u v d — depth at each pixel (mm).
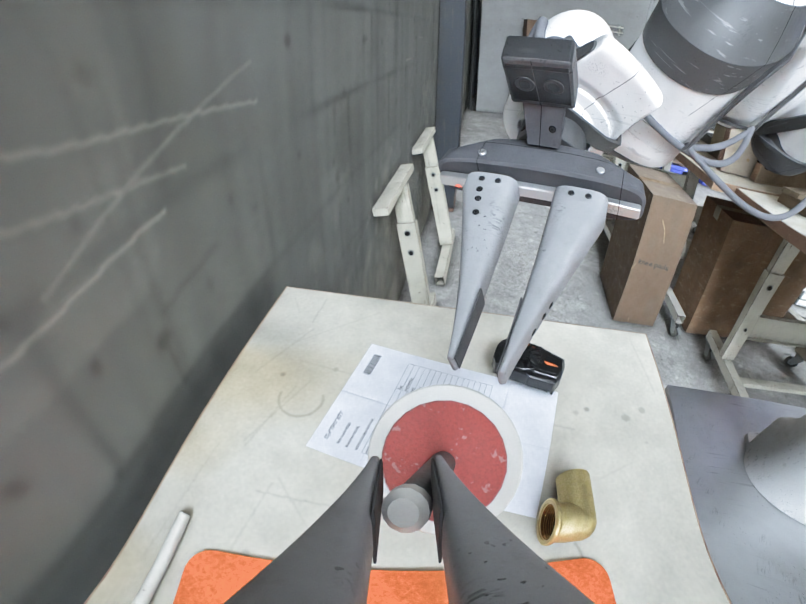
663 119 285
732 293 1564
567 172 250
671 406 644
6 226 208
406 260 1575
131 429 350
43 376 244
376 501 120
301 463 392
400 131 1452
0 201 203
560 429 427
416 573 302
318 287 865
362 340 540
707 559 290
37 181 223
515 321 225
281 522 338
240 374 485
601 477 374
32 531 243
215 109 420
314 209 781
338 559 83
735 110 374
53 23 217
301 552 84
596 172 244
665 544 305
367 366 502
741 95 248
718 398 647
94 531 294
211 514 336
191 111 378
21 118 208
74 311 272
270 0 460
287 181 647
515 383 482
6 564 233
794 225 959
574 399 461
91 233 280
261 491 363
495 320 576
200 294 460
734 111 377
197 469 374
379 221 1331
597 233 245
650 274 1634
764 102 349
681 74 244
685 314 1758
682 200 1417
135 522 348
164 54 313
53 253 245
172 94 341
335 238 929
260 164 552
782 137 447
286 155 626
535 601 64
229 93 438
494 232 252
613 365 504
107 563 308
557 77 208
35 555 247
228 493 357
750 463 517
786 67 310
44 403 246
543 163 259
